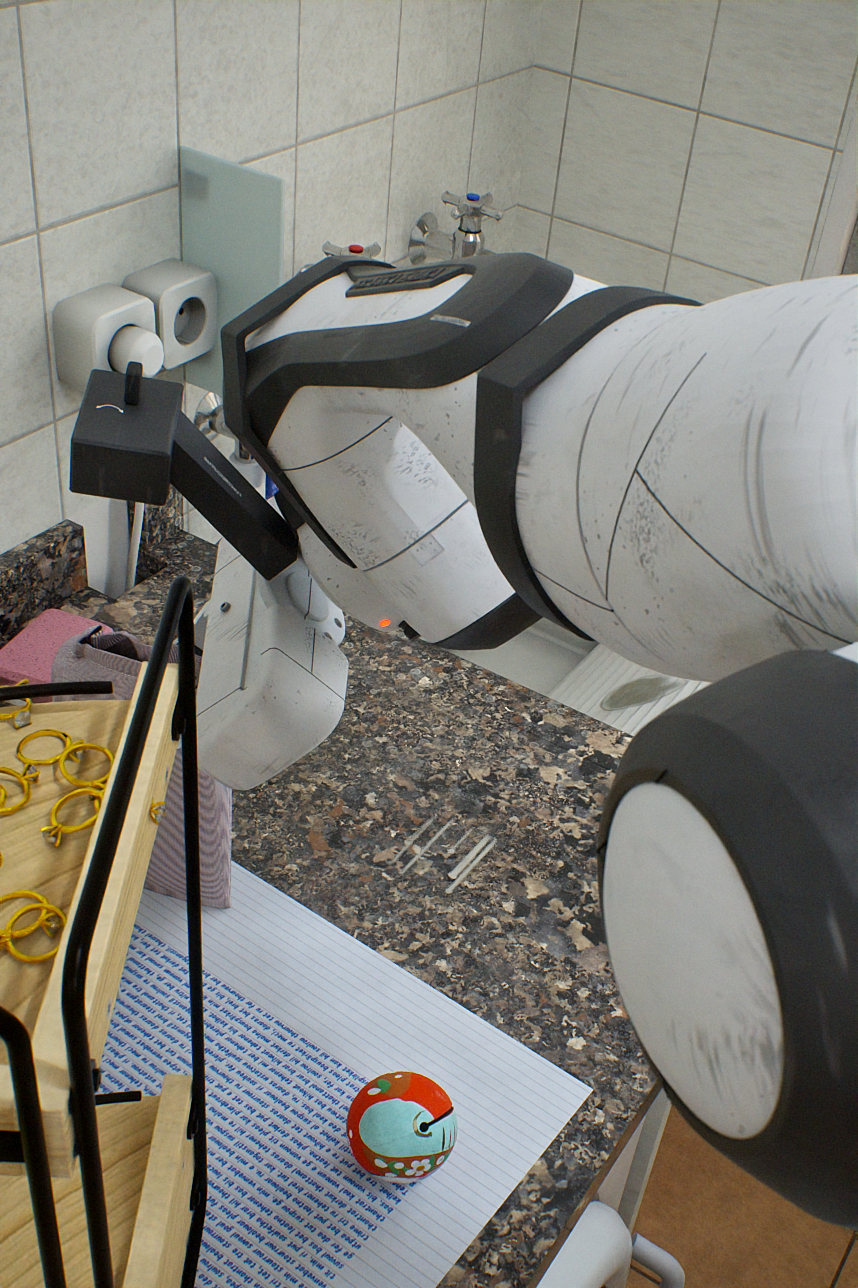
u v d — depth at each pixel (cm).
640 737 27.6
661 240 153.1
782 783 23.6
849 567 30.5
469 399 43.3
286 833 98.0
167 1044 83.0
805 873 23.0
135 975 86.7
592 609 40.4
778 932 23.1
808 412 30.3
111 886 44.2
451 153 143.6
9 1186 65.1
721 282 151.9
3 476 106.9
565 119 152.0
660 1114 126.0
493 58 143.2
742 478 31.7
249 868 95.0
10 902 45.6
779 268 147.8
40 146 97.2
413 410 46.4
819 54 135.3
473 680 114.1
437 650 116.8
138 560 124.4
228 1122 79.4
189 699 53.8
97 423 67.6
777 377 31.3
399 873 96.2
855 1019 22.6
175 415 69.6
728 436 32.2
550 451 40.1
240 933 90.3
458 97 140.5
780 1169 25.0
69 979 35.9
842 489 30.0
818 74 136.3
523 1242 75.7
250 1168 77.3
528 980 90.0
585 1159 80.1
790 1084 23.5
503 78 146.5
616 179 152.4
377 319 49.5
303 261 129.1
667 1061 26.3
